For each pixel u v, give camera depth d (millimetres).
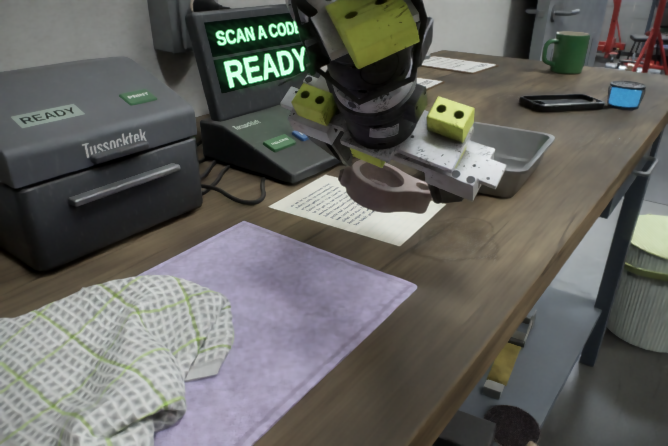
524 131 786
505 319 456
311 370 393
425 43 432
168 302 423
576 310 1642
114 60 612
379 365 402
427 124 410
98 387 357
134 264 530
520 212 642
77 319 416
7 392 367
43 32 756
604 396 1621
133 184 534
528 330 1455
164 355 367
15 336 409
